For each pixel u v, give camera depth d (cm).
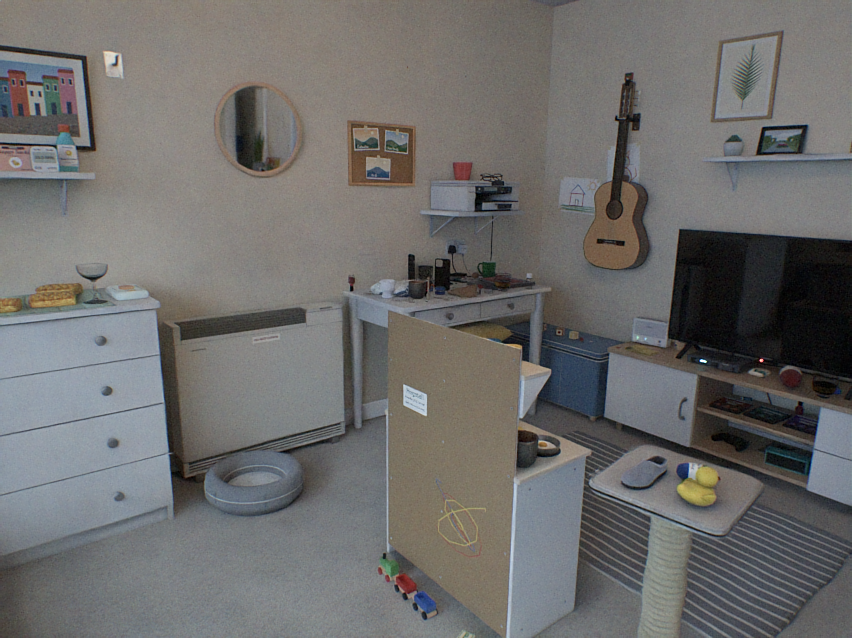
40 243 221.8
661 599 137.9
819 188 265.0
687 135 308.3
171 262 251.9
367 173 301.8
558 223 380.9
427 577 198.9
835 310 246.7
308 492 252.6
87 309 196.8
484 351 158.1
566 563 176.7
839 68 253.4
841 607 187.3
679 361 287.9
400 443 196.0
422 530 192.5
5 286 217.6
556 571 174.2
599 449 296.1
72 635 171.6
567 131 366.3
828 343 250.2
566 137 367.4
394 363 192.6
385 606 185.0
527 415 340.5
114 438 208.5
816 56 259.3
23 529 198.1
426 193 328.4
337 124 287.6
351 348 310.2
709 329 289.5
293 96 271.5
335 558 208.4
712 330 288.4
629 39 326.4
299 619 179.0
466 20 323.5
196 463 258.1
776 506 246.4
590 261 346.7
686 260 294.1
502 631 167.5
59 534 205.3
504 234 371.9
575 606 186.1
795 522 232.8
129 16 226.0
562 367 342.8
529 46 355.6
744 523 232.5
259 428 273.6
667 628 139.5
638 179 333.0
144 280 246.6
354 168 296.8
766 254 264.8
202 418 255.9
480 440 164.1
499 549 163.9
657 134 321.0
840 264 243.1
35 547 204.3
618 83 335.1
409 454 192.7
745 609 184.7
